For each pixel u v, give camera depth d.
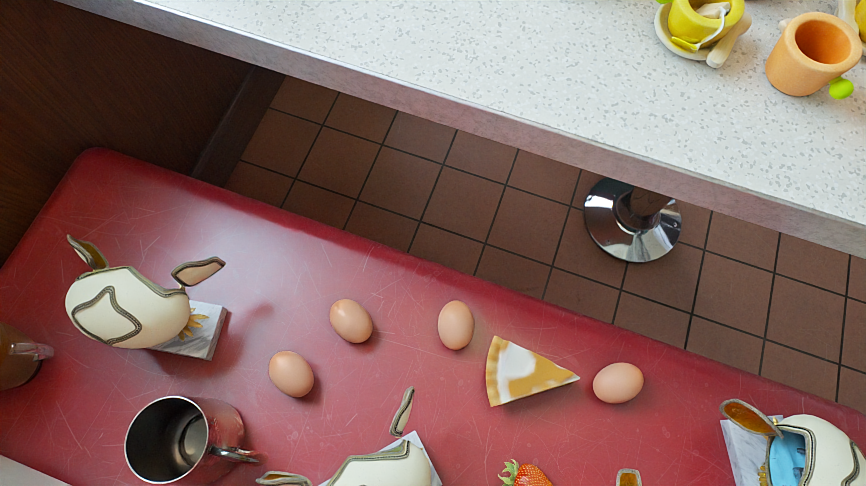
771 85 0.446
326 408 0.637
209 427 0.529
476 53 0.454
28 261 0.696
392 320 0.674
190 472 0.515
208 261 0.577
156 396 0.639
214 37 0.477
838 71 0.403
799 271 1.190
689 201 0.448
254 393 0.642
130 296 0.542
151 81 0.926
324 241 0.711
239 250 0.704
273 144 1.286
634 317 1.149
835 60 0.422
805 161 0.422
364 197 1.240
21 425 0.626
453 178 1.260
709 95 0.442
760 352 1.126
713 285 1.176
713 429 0.634
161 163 1.024
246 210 0.726
